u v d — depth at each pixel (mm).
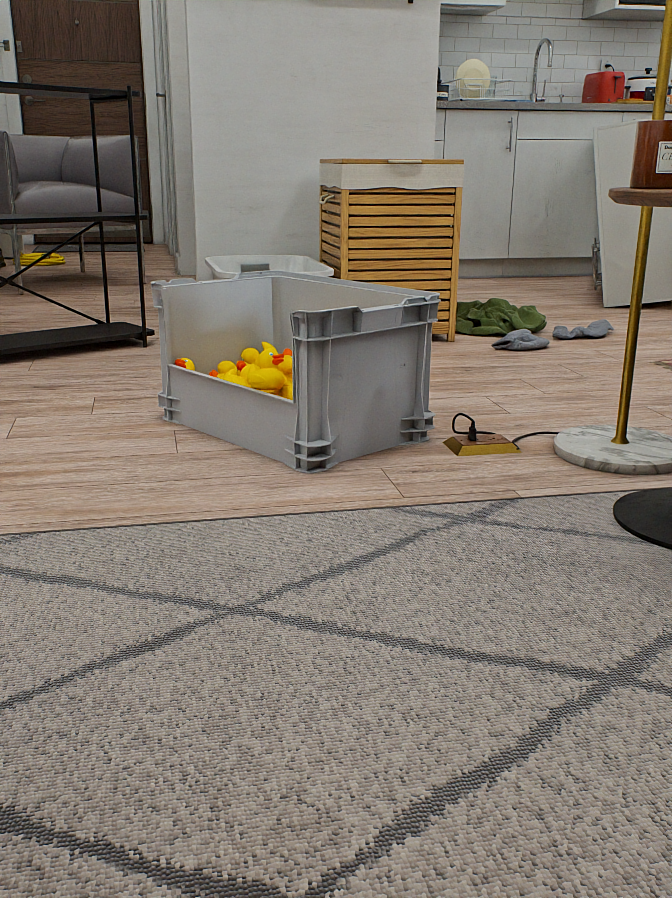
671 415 2260
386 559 1408
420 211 3019
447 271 3102
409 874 787
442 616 1232
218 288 2216
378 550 1440
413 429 2006
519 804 873
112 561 1393
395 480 1779
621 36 5280
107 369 2710
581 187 4891
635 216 3830
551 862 802
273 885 774
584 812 864
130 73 6486
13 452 1930
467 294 4350
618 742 969
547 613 1243
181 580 1332
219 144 3262
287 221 3395
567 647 1157
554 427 2149
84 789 889
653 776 916
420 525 1542
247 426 1949
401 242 3038
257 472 1818
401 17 3261
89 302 3994
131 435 2058
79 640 1164
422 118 3384
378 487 1739
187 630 1190
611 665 1116
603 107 4747
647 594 1302
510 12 5109
